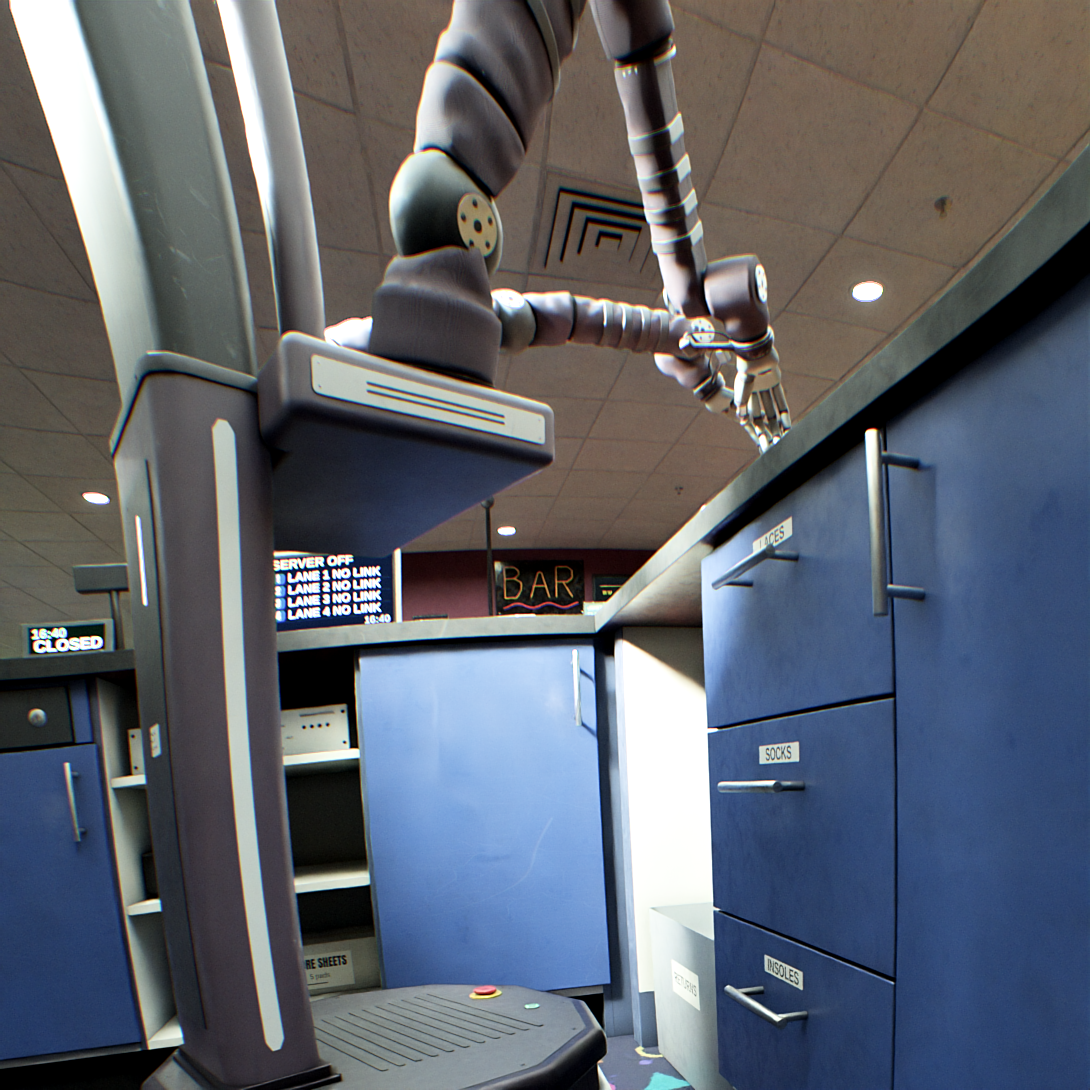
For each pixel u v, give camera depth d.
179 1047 0.955
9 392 3.440
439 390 0.716
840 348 3.701
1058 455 0.447
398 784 1.594
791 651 0.850
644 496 6.061
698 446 5.064
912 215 2.666
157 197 0.599
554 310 1.118
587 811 1.740
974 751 0.591
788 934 0.957
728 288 0.930
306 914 2.175
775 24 1.993
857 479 0.670
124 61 0.579
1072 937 0.522
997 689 0.553
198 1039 0.867
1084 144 2.367
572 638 1.637
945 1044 0.681
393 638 1.497
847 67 2.106
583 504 6.149
